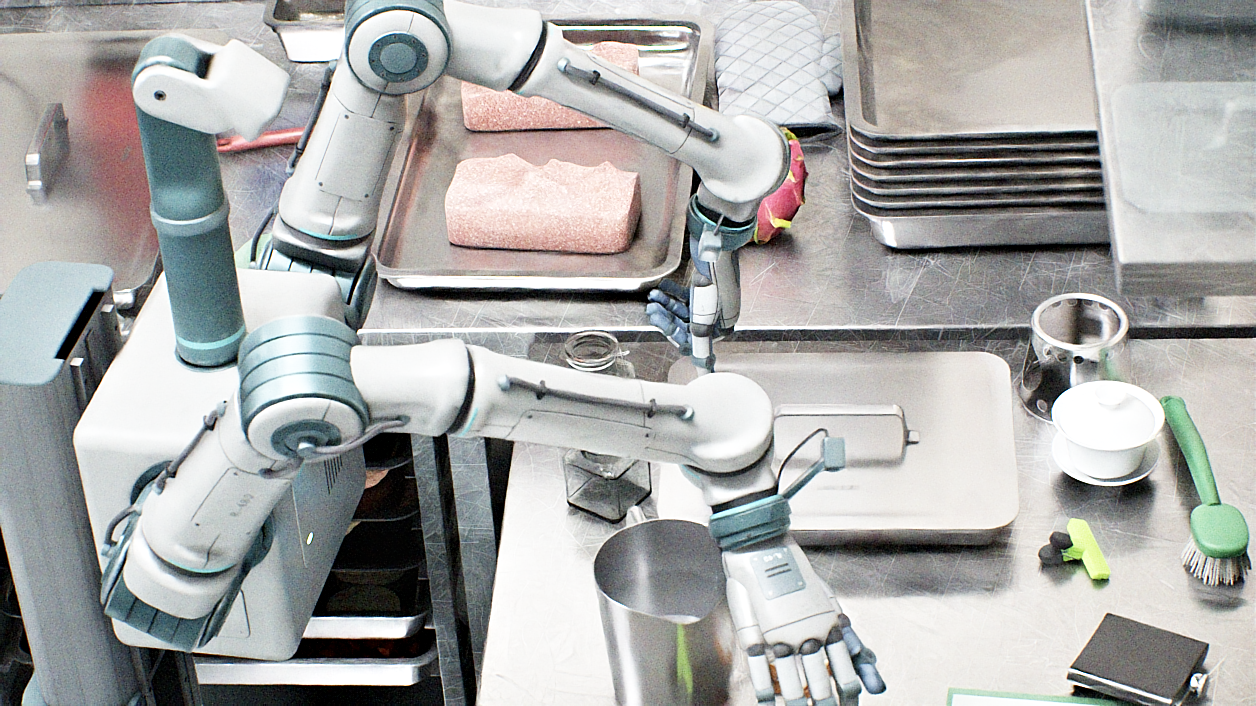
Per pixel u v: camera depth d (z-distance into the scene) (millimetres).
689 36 3365
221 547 2289
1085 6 2146
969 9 3226
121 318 3018
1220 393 2819
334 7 3438
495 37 2525
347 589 3525
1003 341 2905
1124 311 2934
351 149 2579
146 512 2298
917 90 3096
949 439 2720
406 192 3140
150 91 2314
